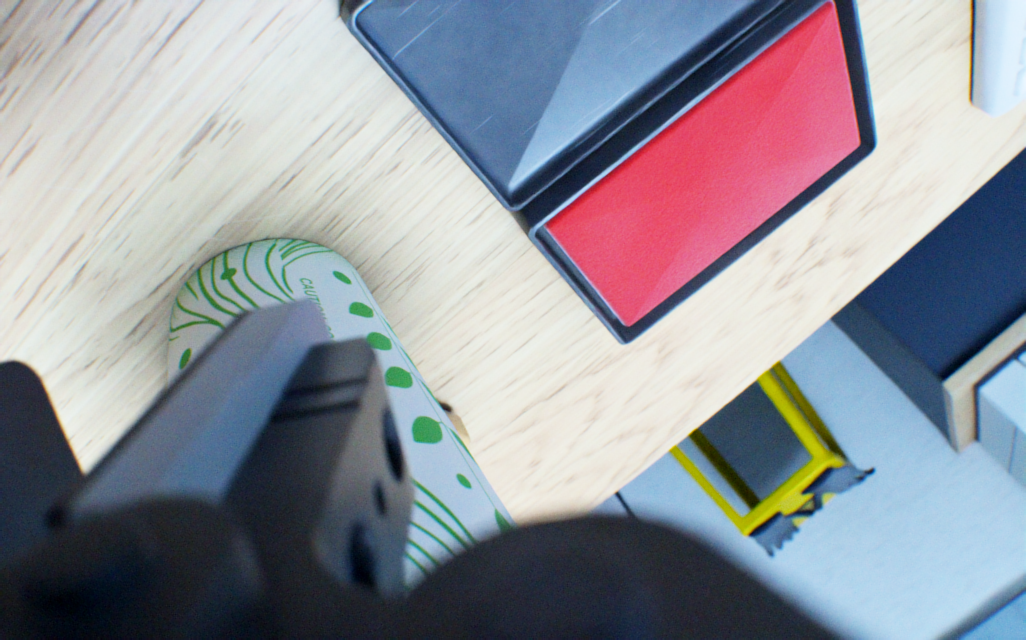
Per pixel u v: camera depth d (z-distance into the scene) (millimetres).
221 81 140
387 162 170
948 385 1248
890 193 272
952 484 1584
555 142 183
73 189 141
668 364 285
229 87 141
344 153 163
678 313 264
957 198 300
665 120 176
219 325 146
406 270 195
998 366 1243
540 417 271
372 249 185
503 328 228
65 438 73
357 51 148
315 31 141
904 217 290
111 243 152
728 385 320
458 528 110
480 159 176
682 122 181
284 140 155
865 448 1738
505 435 270
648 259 212
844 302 316
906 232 299
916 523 1594
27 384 68
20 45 119
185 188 152
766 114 192
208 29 132
